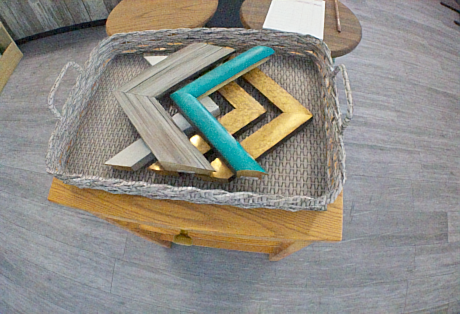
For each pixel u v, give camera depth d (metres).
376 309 0.841
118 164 0.381
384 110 1.232
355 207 1.040
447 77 1.325
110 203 0.383
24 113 1.406
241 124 0.395
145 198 0.384
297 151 0.393
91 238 1.053
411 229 0.967
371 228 0.994
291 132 0.387
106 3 1.447
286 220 0.358
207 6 0.652
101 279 0.974
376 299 0.860
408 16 1.617
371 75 1.334
